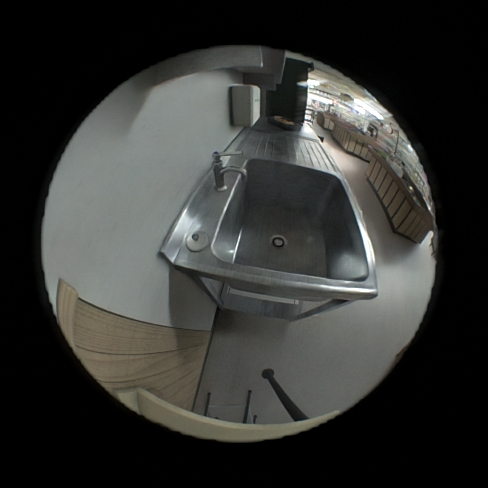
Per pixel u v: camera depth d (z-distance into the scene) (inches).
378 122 307.87
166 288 14.97
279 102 49.67
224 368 34.21
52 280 2.17
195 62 3.57
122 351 7.13
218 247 18.20
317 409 20.00
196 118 12.86
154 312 12.78
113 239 7.47
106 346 5.56
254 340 39.16
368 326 35.89
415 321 24.03
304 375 30.87
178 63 3.25
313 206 32.06
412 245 53.06
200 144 15.93
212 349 37.69
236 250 28.28
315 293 13.19
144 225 10.47
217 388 30.03
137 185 8.68
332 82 131.55
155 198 11.12
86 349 3.39
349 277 17.38
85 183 4.30
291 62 23.44
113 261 7.62
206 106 13.61
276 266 26.28
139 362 8.91
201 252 15.39
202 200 19.22
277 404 25.34
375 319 36.61
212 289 24.96
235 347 38.09
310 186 28.18
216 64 4.01
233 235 25.22
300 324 40.89
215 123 17.83
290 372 32.23
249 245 28.80
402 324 29.51
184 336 19.92
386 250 53.11
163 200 12.29
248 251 28.10
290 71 30.34
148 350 10.77
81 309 4.26
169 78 4.67
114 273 7.74
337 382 26.12
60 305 2.22
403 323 29.49
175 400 14.40
